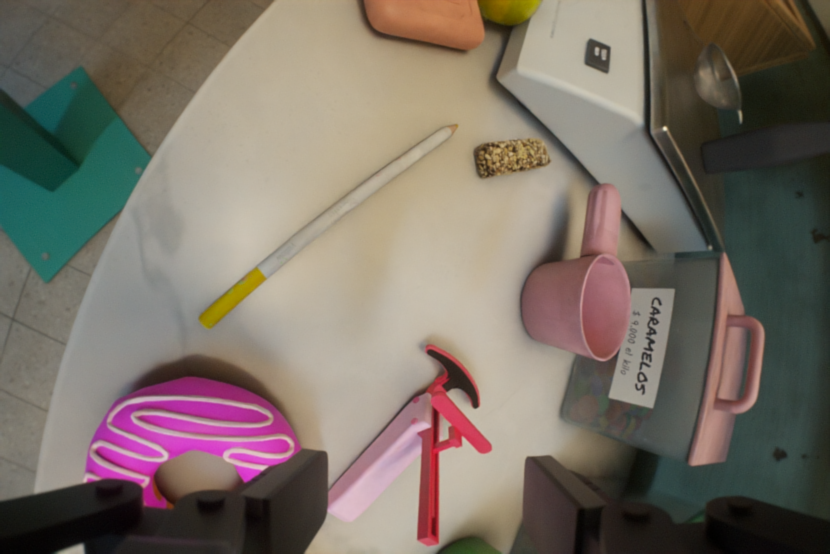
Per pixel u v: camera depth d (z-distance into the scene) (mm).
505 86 233
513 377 252
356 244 183
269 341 155
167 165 128
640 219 336
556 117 244
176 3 712
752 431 301
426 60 210
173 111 747
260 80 151
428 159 210
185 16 734
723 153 243
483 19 244
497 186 245
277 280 158
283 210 160
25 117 372
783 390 290
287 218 161
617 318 250
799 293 311
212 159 140
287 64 158
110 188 655
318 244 170
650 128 212
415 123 205
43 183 510
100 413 108
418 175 206
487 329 236
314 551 160
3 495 423
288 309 161
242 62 145
